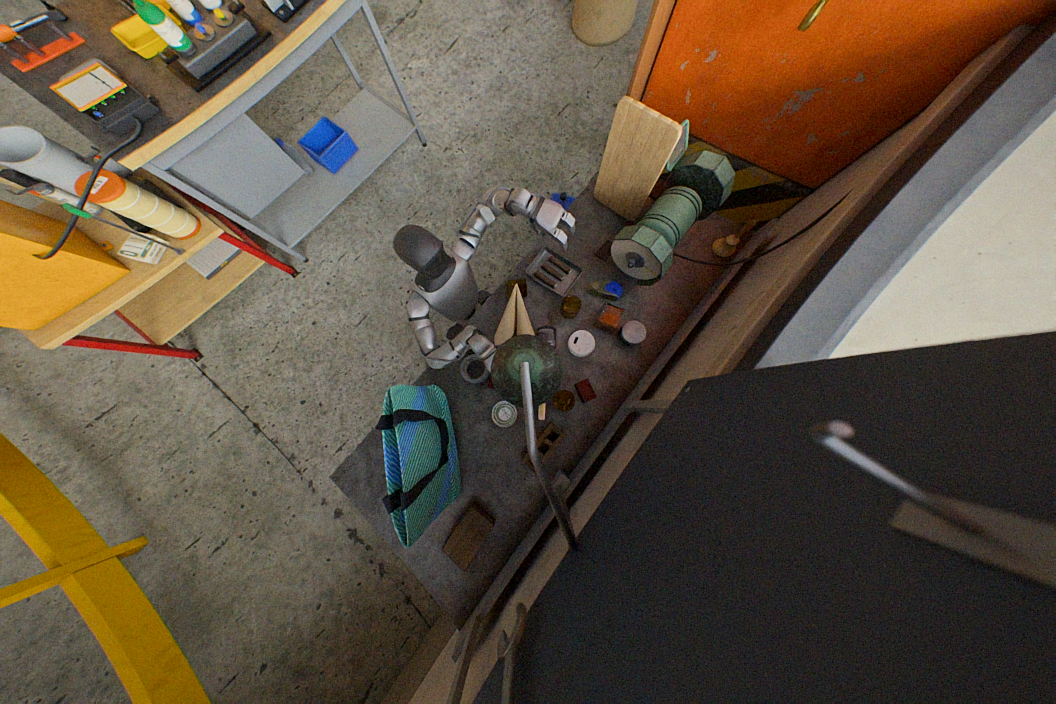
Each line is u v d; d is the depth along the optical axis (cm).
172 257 170.1
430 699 92.8
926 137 68.7
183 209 177.3
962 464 18.5
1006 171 65.7
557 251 114.9
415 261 70.9
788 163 105.7
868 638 16.8
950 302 60.5
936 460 19.3
